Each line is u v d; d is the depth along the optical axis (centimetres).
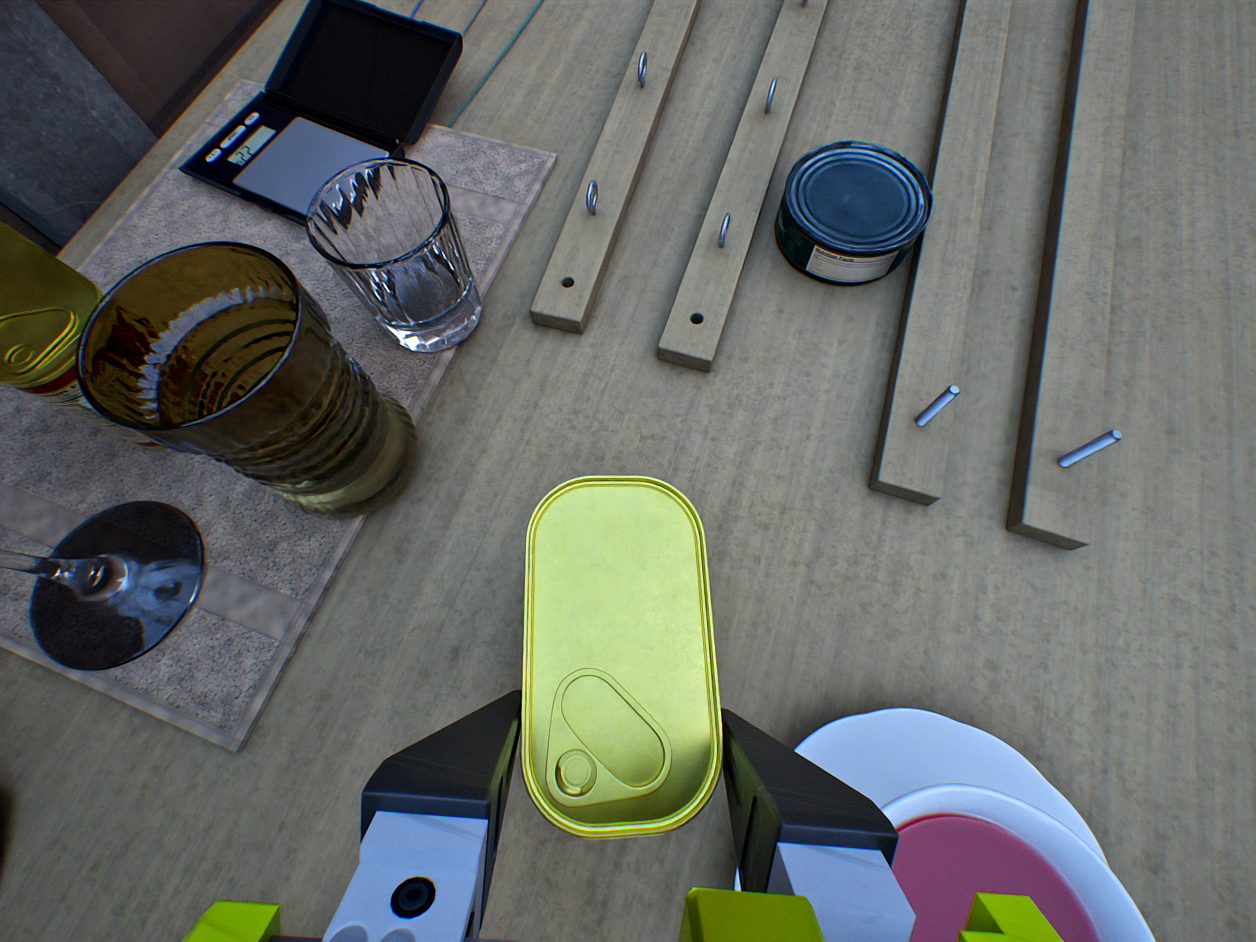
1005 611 27.1
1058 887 19.2
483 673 26.8
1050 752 24.9
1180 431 30.2
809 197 33.1
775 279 34.6
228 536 29.2
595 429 31.3
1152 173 36.8
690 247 35.7
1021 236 35.3
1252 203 35.7
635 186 37.5
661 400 31.8
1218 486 29.0
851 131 39.0
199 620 27.7
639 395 32.0
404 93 39.2
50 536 29.5
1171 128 38.2
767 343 33.0
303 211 35.8
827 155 34.2
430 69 39.1
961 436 30.5
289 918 23.5
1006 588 27.5
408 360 32.8
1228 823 23.7
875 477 28.8
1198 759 24.6
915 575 27.9
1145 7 42.8
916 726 23.9
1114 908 18.1
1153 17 42.4
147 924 23.6
